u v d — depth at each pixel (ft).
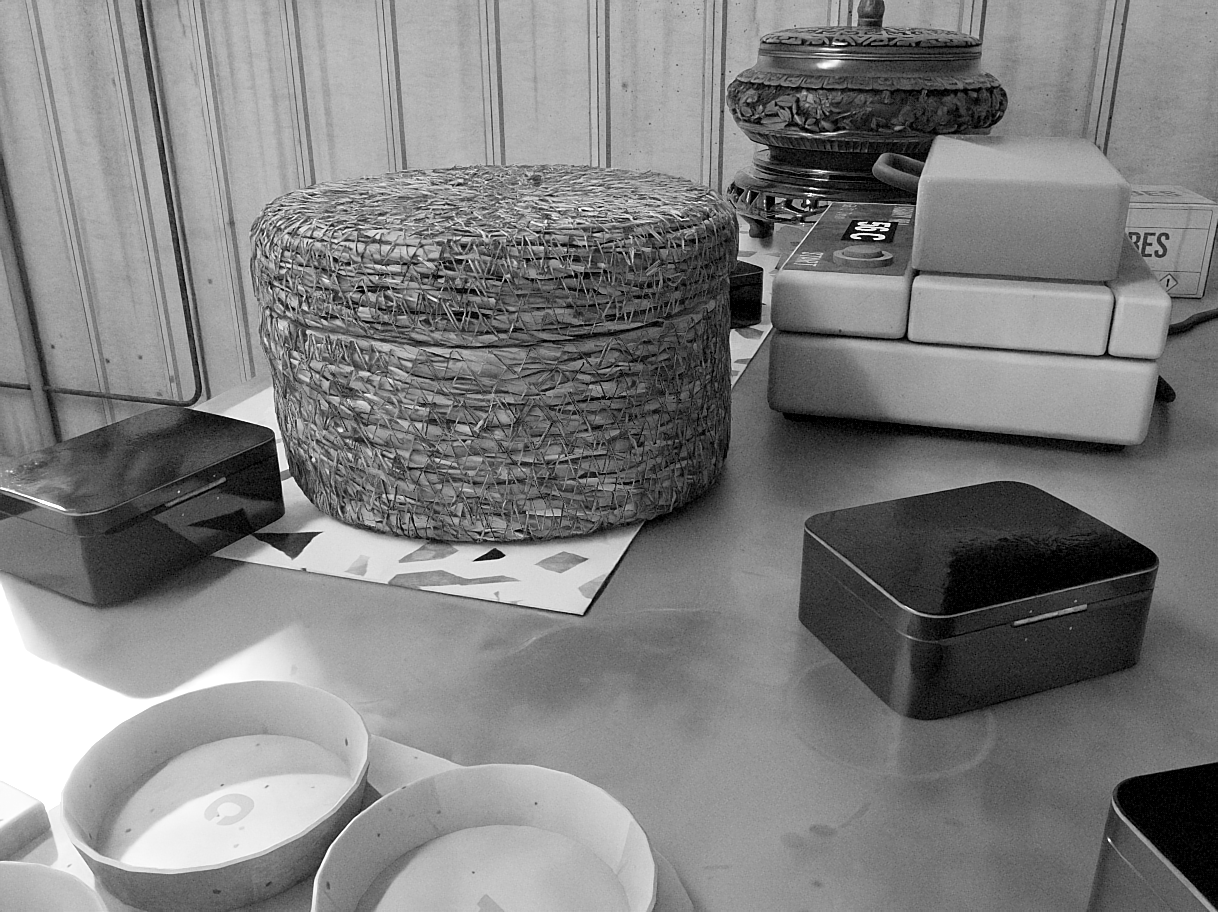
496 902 0.771
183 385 4.660
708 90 3.518
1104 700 1.018
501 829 0.841
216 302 4.447
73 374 4.833
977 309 1.543
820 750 0.954
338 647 1.120
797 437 1.663
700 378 1.376
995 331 1.546
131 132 4.255
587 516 1.307
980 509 1.146
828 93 2.565
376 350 1.228
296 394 1.353
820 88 2.578
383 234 1.197
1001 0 3.176
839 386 1.647
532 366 1.225
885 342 1.610
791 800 0.894
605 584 1.239
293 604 1.203
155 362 4.661
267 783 0.894
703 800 0.895
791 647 1.111
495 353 1.209
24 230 4.620
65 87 4.291
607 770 0.932
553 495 1.295
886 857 0.831
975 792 0.900
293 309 1.288
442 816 0.834
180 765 0.917
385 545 1.323
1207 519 1.379
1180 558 1.281
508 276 1.176
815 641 1.121
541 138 3.765
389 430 1.272
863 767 0.932
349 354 1.246
